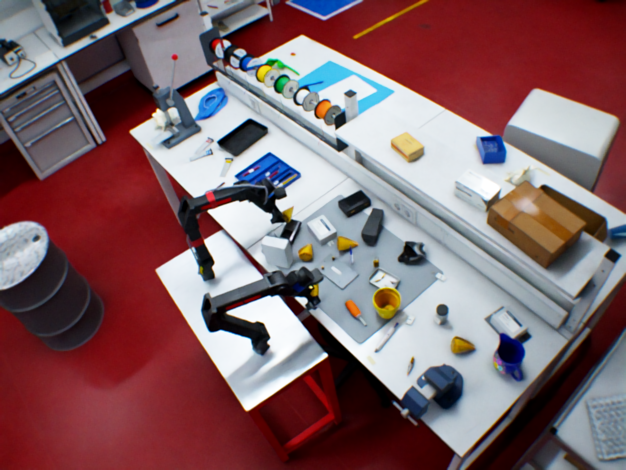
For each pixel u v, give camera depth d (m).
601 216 1.907
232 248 2.322
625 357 1.722
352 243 2.128
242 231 2.290
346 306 1.959
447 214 2.071
